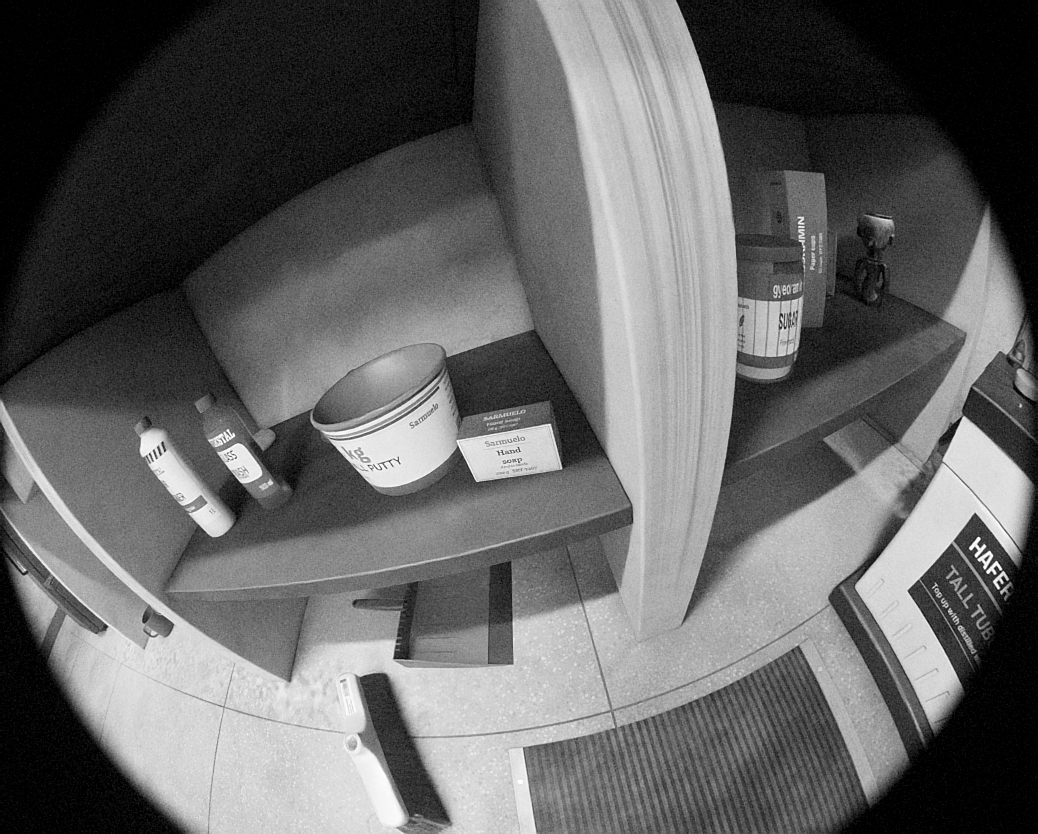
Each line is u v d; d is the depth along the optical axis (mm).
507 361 596
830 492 522
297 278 564
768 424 298
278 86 141
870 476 493
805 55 141
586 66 95
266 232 497
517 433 319
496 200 547
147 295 389
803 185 292
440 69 230
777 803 156
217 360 615
